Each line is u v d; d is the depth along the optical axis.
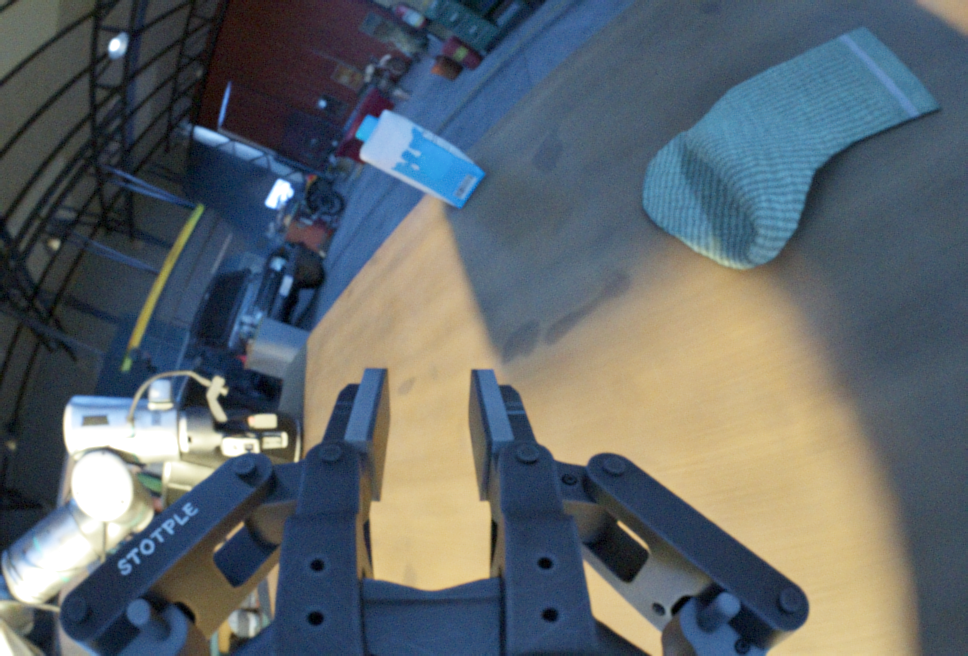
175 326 8.690
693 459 0.147
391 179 4.606
